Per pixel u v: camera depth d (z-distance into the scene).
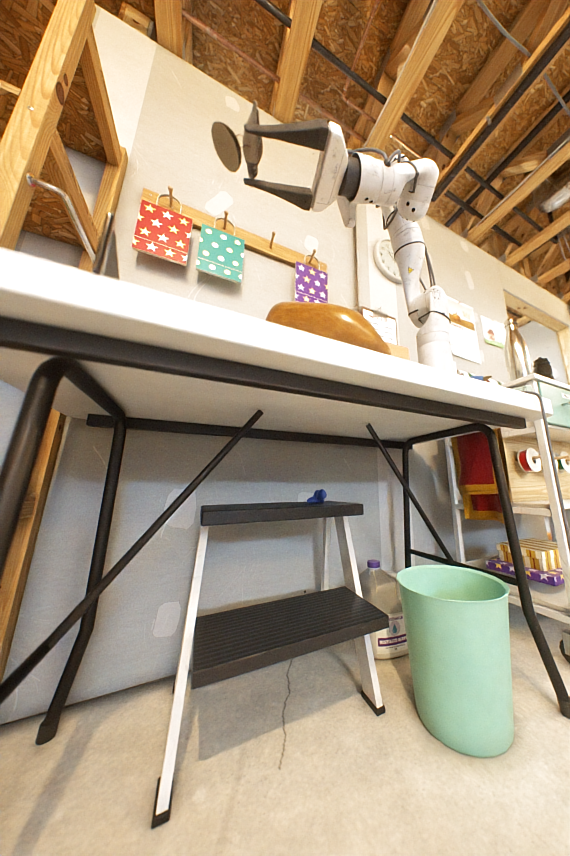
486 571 0.738
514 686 0.673
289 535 0.929
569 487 1.155
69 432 0.716
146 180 0.957
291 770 0.479
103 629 0.667
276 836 0.388
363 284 1.370
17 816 0.416
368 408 0.654
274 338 0.378
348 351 0.436
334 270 1.296
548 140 1.703
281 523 0.925
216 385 0.497
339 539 0.788
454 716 0.515
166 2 1.009
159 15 1.037
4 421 0.662
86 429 0.733
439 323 0.727
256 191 1.176
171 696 0.653
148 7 1.217
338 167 0.491
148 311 0.309
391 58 1.300
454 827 0.396
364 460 1.143
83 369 0.425
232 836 0.389
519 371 1.018
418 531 1.199
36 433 0.318
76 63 0.592
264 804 0.428
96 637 0.659
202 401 0.587
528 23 1.249
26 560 0.612
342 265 1.329
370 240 1.470
